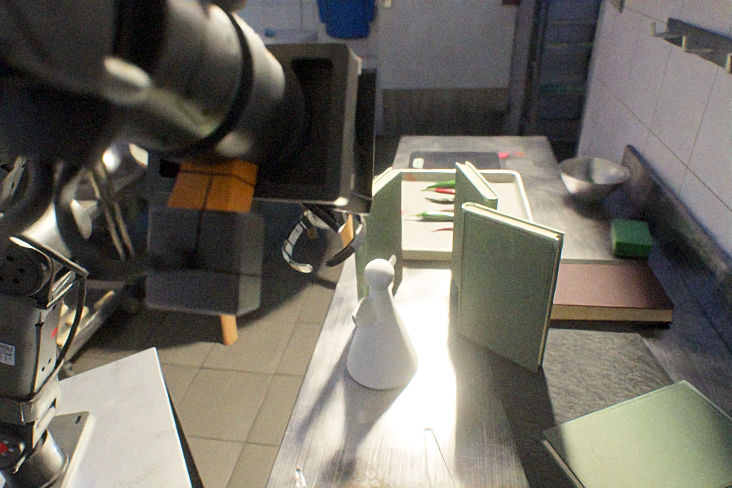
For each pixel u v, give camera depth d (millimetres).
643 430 549
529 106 3572
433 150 1554
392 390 647
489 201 645
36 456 590
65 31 97
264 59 184
